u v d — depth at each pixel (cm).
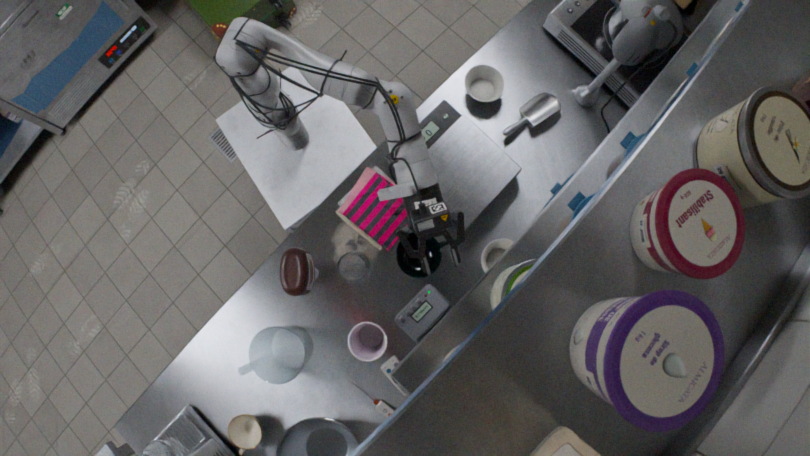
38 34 166.0
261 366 127.9
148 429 125.2
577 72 138.6
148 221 223.8
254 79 87.8
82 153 228.5
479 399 49.7
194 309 218.4
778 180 41.5
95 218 224.0
